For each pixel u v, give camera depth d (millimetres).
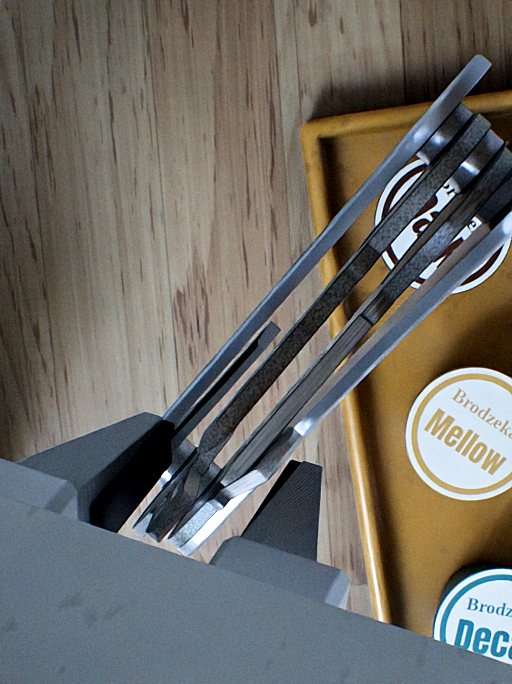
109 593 136
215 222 430
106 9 415
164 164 426
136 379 439
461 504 447
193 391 197
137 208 428
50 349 436
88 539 143
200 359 439
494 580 422
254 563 158
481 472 415
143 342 437
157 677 128
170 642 132
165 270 433
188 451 212
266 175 428
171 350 438
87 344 436
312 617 137
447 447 413
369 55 422
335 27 420
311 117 425
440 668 134
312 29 420
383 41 422
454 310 434
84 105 421
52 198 426
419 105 410
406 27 421
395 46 422
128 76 420
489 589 423
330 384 195
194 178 427
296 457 447
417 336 435
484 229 170
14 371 437
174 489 179
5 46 416
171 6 416
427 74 425
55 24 416
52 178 425
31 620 132
